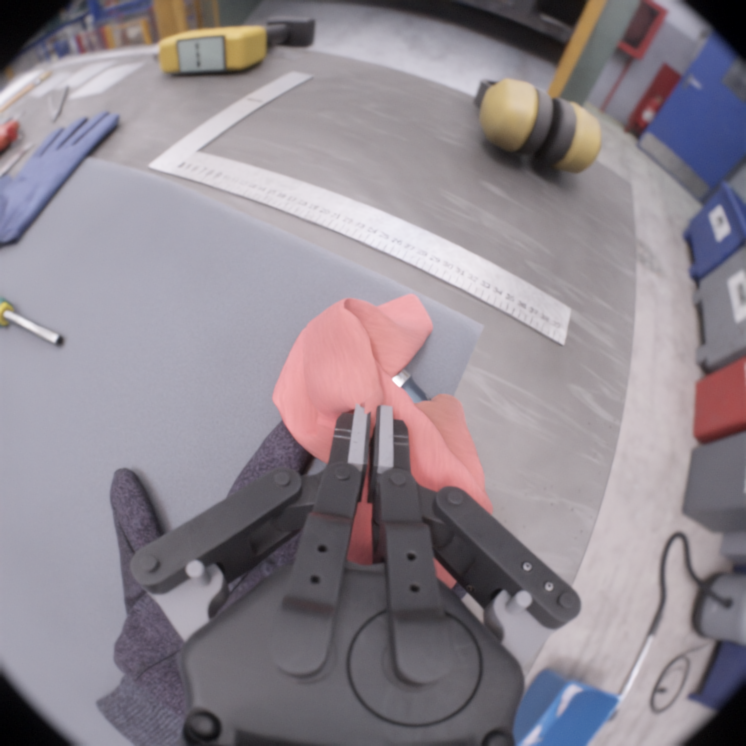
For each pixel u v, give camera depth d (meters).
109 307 0.192
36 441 0.152
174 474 0.163
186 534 0.078
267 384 0.188
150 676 0.095
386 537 0.084
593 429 0.206
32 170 0.218
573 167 0.266
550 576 0.080
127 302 0.195
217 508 0.088
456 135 0.309
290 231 0.233
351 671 0.057
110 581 0.134
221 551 0.080
